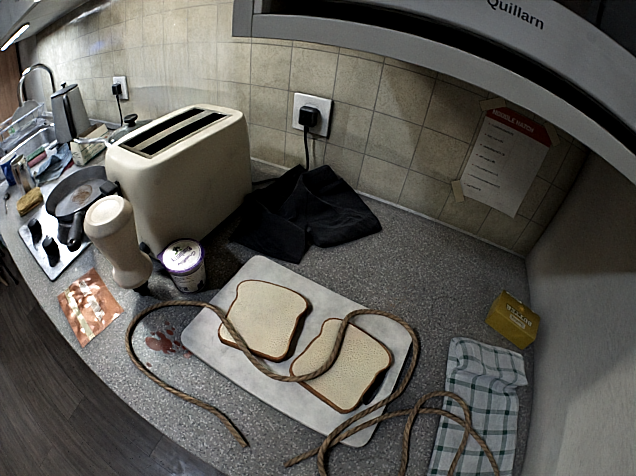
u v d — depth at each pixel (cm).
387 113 52.0
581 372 24.2
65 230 47.0
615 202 26.6
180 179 38.6
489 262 54.8
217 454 26.4
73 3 46.7
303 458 27.1
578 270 34.3
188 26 53.0
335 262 50.7
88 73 75.3
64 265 40.9
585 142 11.4
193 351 35.0
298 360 35.0
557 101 11.1
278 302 40.9
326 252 52.2
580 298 31.4
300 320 40.7
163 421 28.0
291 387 33.4
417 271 51.1
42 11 36.1
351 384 33.2
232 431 28.5
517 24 10.2
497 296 48.3
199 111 49.1
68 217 46.0
